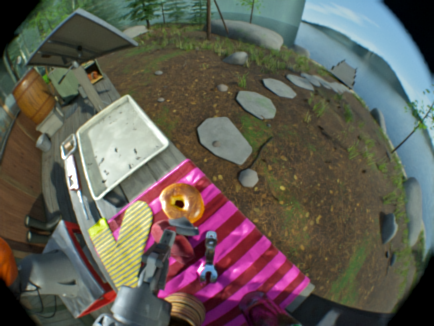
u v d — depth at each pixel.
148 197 0.340
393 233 0.585
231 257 0.280
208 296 0.235
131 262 0.261
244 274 0.260
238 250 0.287
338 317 0.102
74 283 0.260
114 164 0.381
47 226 0.669
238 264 0.272
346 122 1.476
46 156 1.160
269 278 0.252
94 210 0.315
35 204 0.719
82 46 0.553
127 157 0.392
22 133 0.738
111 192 0.343
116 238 0.287
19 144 0.656
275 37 3.329
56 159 1.137
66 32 0.284
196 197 0.313
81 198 0.313
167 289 0.239
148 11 3.469
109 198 0.335
